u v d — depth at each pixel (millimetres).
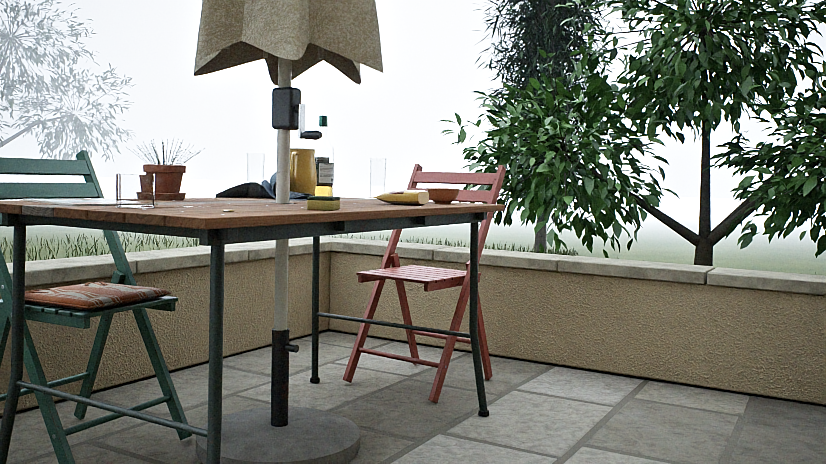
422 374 3192
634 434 2496
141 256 3012
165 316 3057
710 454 2326
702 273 3050
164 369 2332
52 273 2587
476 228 2564
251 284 3488
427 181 3215
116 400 2704
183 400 2724
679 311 3122
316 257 2909
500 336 3530
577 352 3349
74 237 8326
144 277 2954
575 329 3348
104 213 1557
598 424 2597
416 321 3752
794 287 2885
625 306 3232
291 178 2549
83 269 2691
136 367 2947
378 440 2378
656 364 3179
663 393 2996
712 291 3053
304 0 1968
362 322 2834
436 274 2954
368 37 2079
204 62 2223
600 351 3297
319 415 2373
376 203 2399
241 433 2184
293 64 2422
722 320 3040
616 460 2261
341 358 3433
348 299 3950
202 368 3175
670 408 2800
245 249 3414
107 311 2013
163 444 2287
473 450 2314
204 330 3249
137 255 3043
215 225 1437
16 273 1862
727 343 3035
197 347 3220
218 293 1531
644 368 3205
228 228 1506
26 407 2555
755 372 2988
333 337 3867
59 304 2008
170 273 3066
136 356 2943
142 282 2947
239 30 2025
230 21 2015
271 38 1954
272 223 1578
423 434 2439
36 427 2398
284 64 2168
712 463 2250
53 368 2634
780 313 2932
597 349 3303
